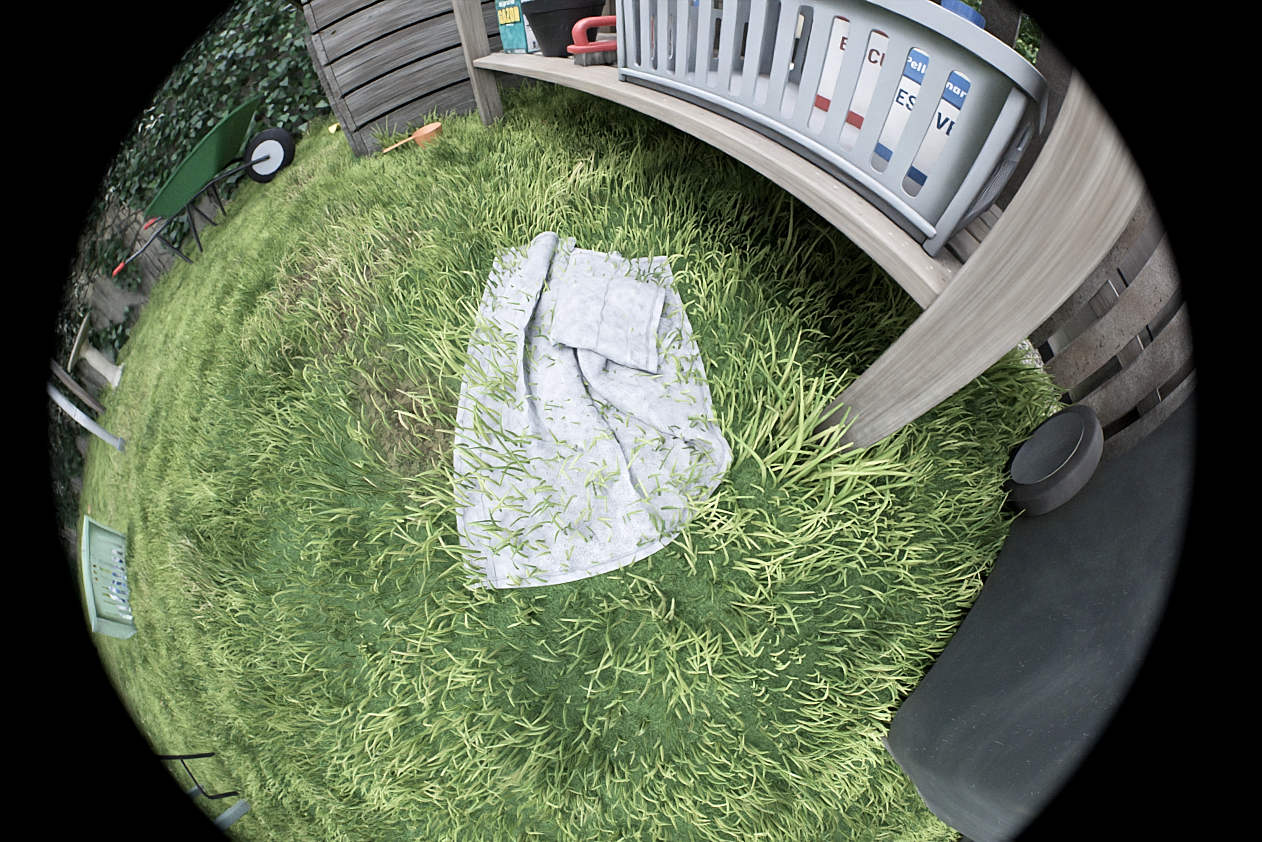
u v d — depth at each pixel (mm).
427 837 163
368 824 149
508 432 343
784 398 326
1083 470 151
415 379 393
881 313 433
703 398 377
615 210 517
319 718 219
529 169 565
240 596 255
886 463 283
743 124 222
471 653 280
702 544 322
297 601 266
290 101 963
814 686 257
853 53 101
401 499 341
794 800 176
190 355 450
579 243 455
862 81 194
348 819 130
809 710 237
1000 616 180
